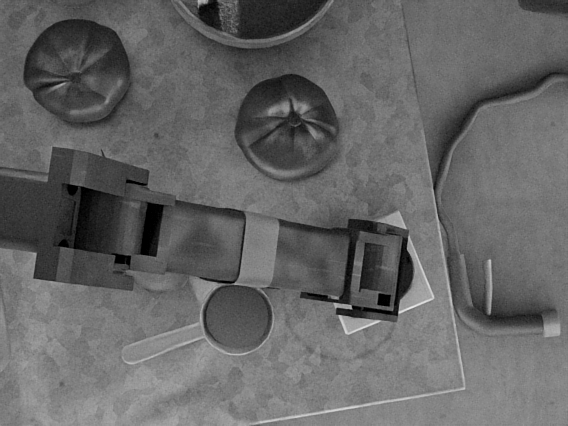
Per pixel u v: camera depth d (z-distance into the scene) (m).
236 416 1.184
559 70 2.111
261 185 1.198
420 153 1.205
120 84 1.146
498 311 2.083
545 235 2.094
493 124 2.101
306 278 1.006
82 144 1.193
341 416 2.063
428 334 1.196
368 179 1.202
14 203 0.826
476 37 2.109
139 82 1.199
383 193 1.202
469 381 2.074
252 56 1.205
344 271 1.033
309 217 1.198
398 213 1.190
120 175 0.869
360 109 1.206
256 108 1.146
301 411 1.187
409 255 1.129
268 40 1.064
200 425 1.182
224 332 1.185
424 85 2.101
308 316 1.192
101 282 0.860
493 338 2.080
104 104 1.144
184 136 1.198
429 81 2.101
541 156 2.101
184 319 1.187
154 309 1.187
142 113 1.197
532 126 2.104
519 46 2.111
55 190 0.821
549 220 2.095
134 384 1.182
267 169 1.151
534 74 2.109
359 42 1.210
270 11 1.089
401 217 1.191
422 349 1.194
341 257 1.030
